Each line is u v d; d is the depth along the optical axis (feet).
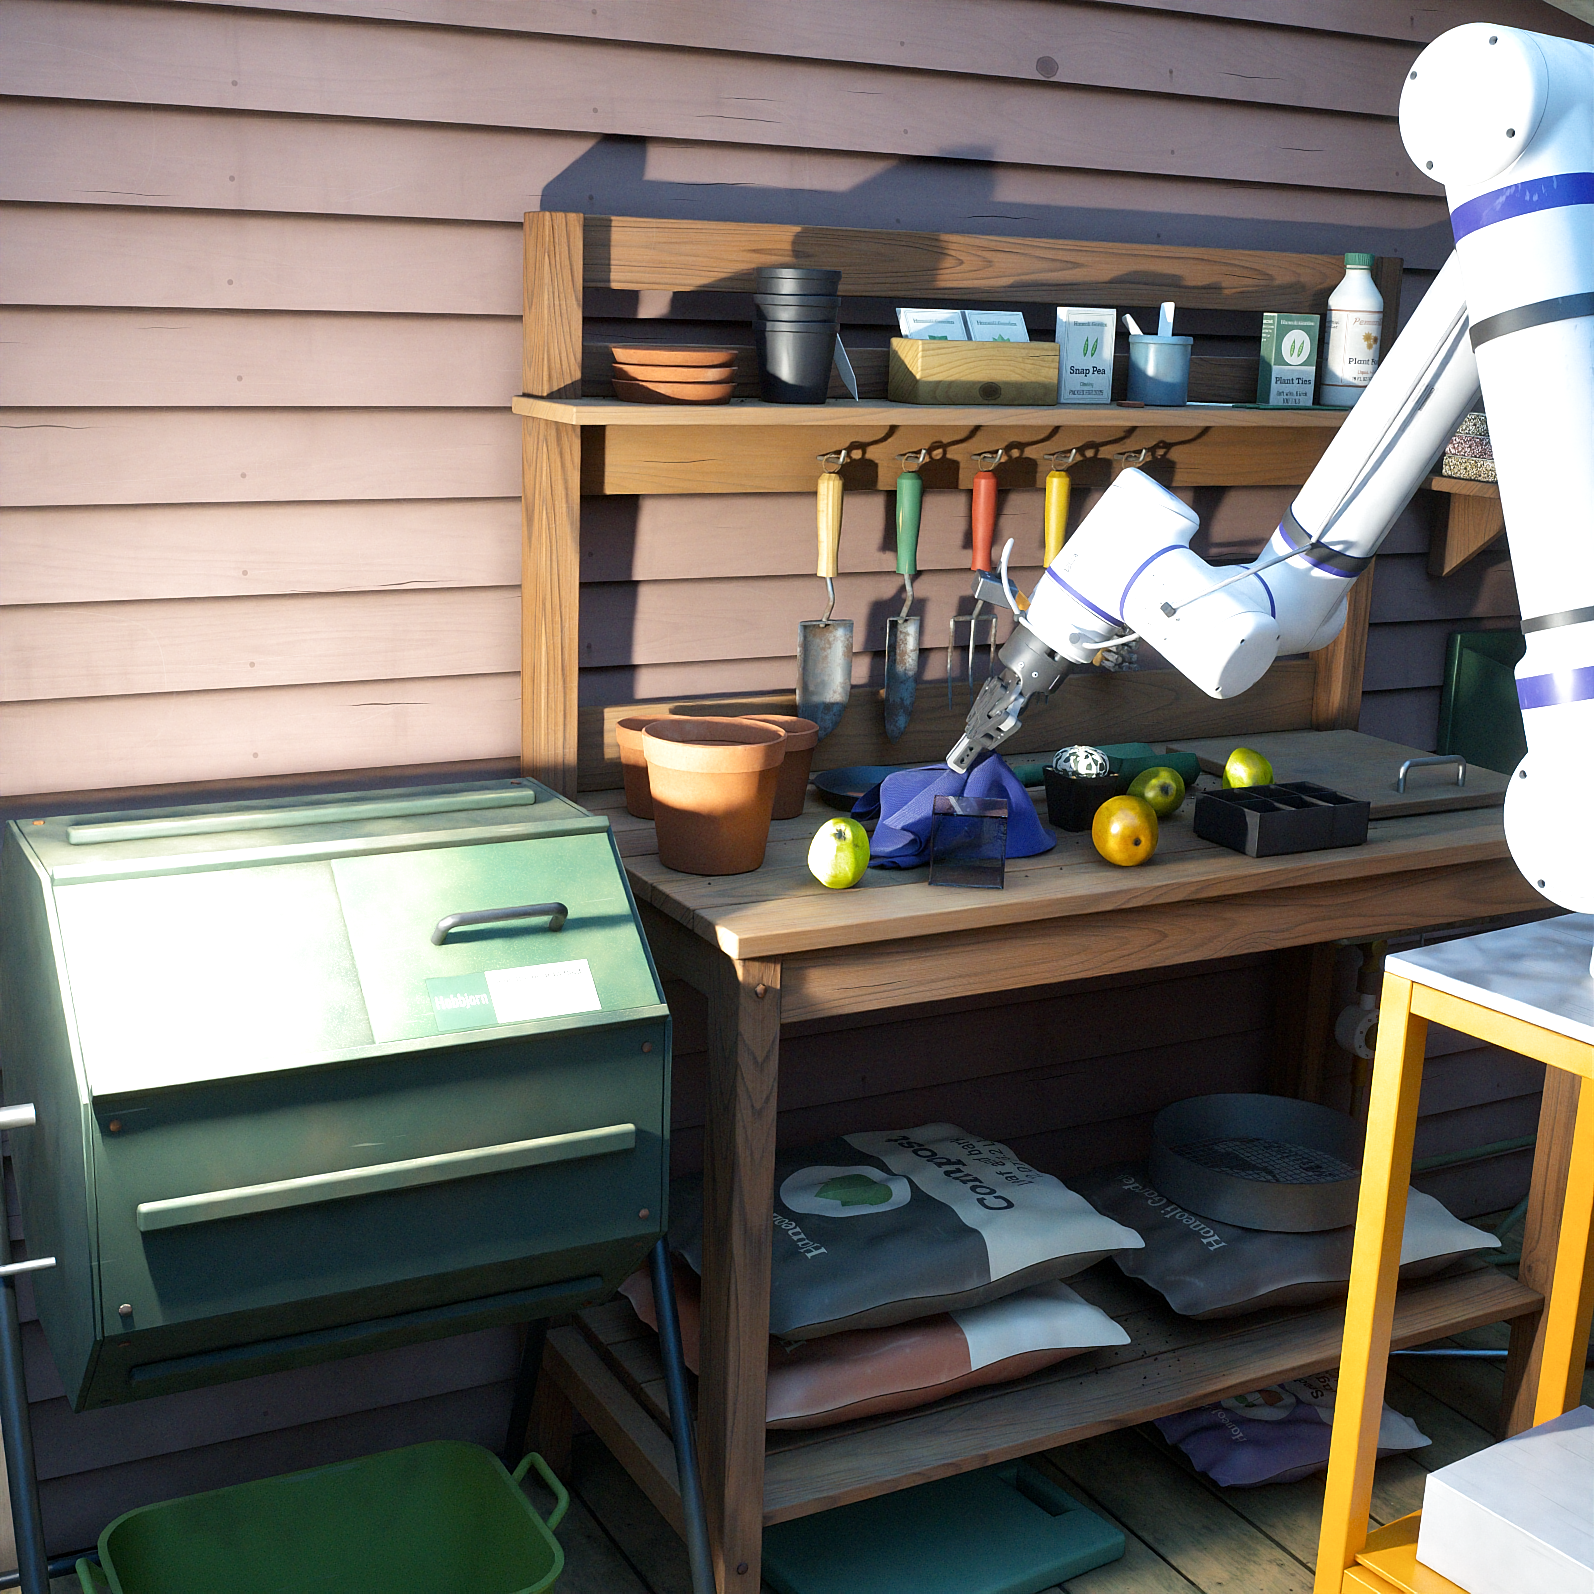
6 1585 7.427
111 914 5.672
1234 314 9.236
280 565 7.482
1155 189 8.918
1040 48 8.472
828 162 8.167
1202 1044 10.185
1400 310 9.695
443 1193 5.916
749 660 8.514
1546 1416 7.618
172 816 6.343
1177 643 6.815
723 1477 6.845
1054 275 8.530
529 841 6.263
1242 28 8.947
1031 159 8.553
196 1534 7.205
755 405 7.504
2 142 6.738
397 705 7.831
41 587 7.101
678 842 6.963
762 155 8.030
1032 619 7.149
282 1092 5.615
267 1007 5.694
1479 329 5.795
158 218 7.039
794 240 7.944
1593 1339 10.040
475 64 7.415
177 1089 5.453
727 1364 6.741
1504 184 5.660
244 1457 8.238
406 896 6.008
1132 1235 7.927
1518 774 5.775
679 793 6.891
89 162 6.872
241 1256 5.666
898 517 8.296
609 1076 6.086
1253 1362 8.131
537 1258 6.133
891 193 8.312
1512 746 10.020
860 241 8.077
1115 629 7.165
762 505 8.374
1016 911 6.820
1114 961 7.132
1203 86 8.875
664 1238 6.813
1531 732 5.823
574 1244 6.160
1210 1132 9.396
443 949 5.960
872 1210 7.694
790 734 7.620
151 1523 7.122
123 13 6.835
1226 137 9.015
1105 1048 9.846
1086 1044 9.791
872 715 8.599
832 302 7.606
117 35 6.832
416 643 7.796
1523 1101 11.429
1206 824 7.650
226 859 5.830
